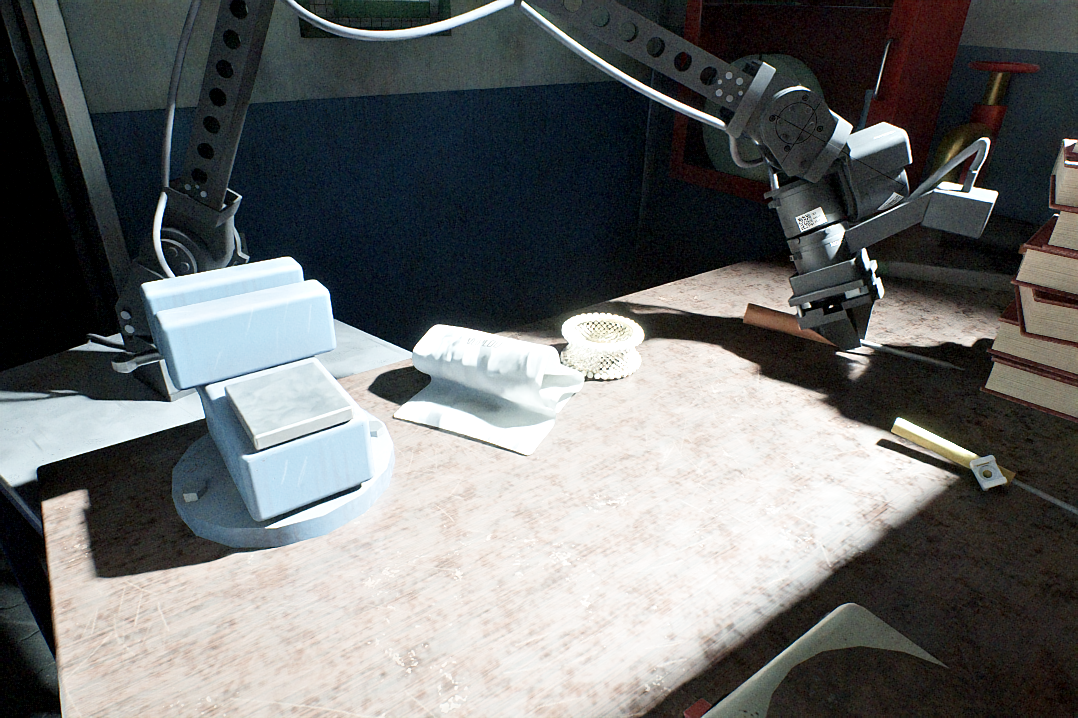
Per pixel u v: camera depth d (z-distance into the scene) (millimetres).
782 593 399
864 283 604
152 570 403
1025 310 584
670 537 438
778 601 393
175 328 421
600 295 2356
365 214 1722
